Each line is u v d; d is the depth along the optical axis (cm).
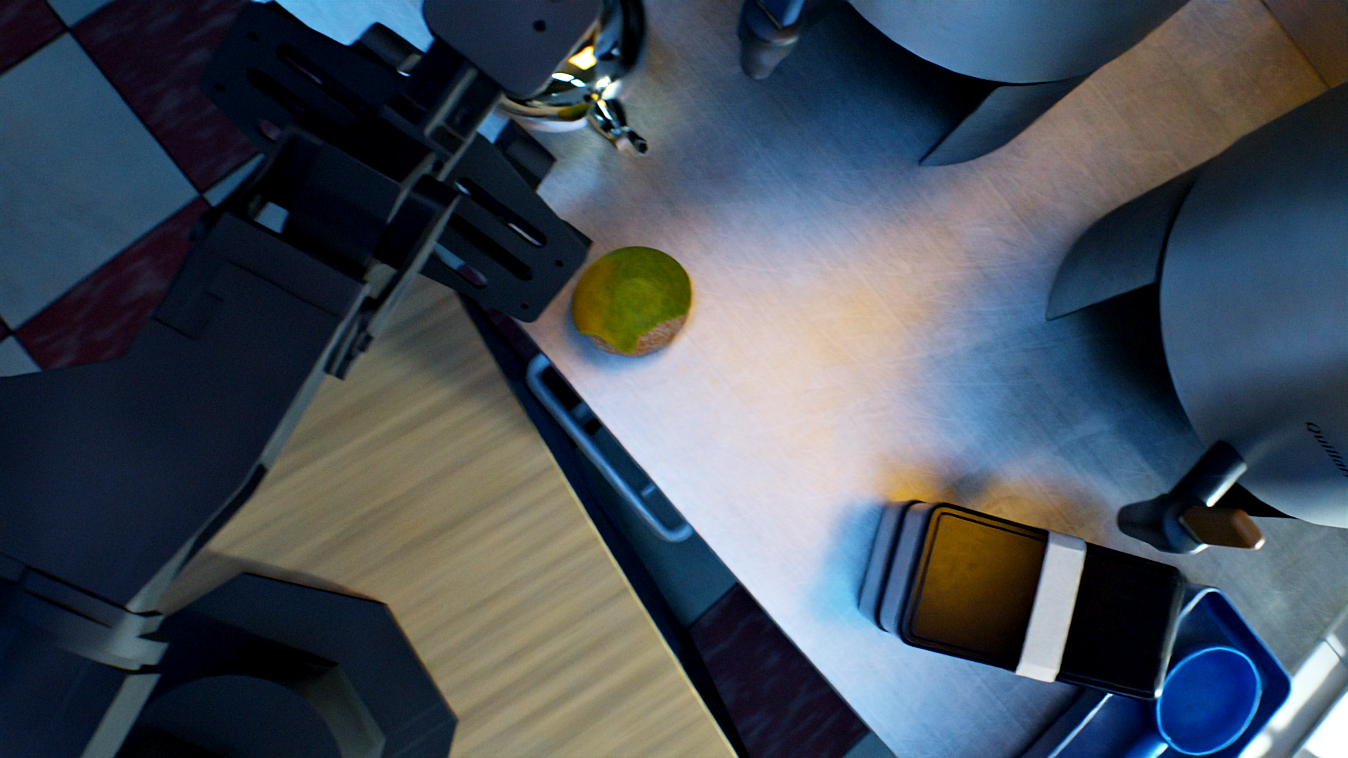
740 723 155.6
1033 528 63.6
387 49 40.9
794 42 52.4
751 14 51.4
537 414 138.4
